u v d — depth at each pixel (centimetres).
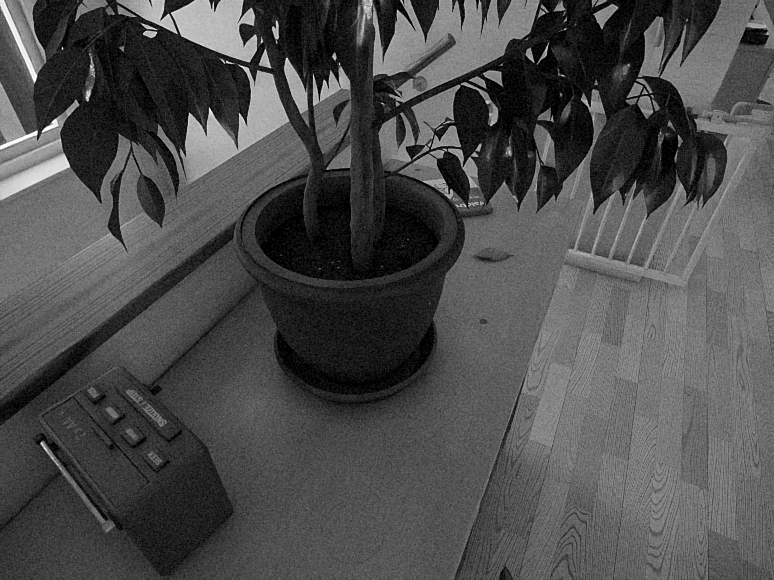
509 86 38.0
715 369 163.6
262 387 58.3
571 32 30.2
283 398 57.1
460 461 51.3
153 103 26.4
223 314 67.9
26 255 229.9
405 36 180.2
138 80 26.5
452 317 67.4
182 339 61.8
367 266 48.9
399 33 180.5
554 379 160.0
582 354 168.1
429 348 59.4
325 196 58.3
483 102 38.1
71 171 237.8
